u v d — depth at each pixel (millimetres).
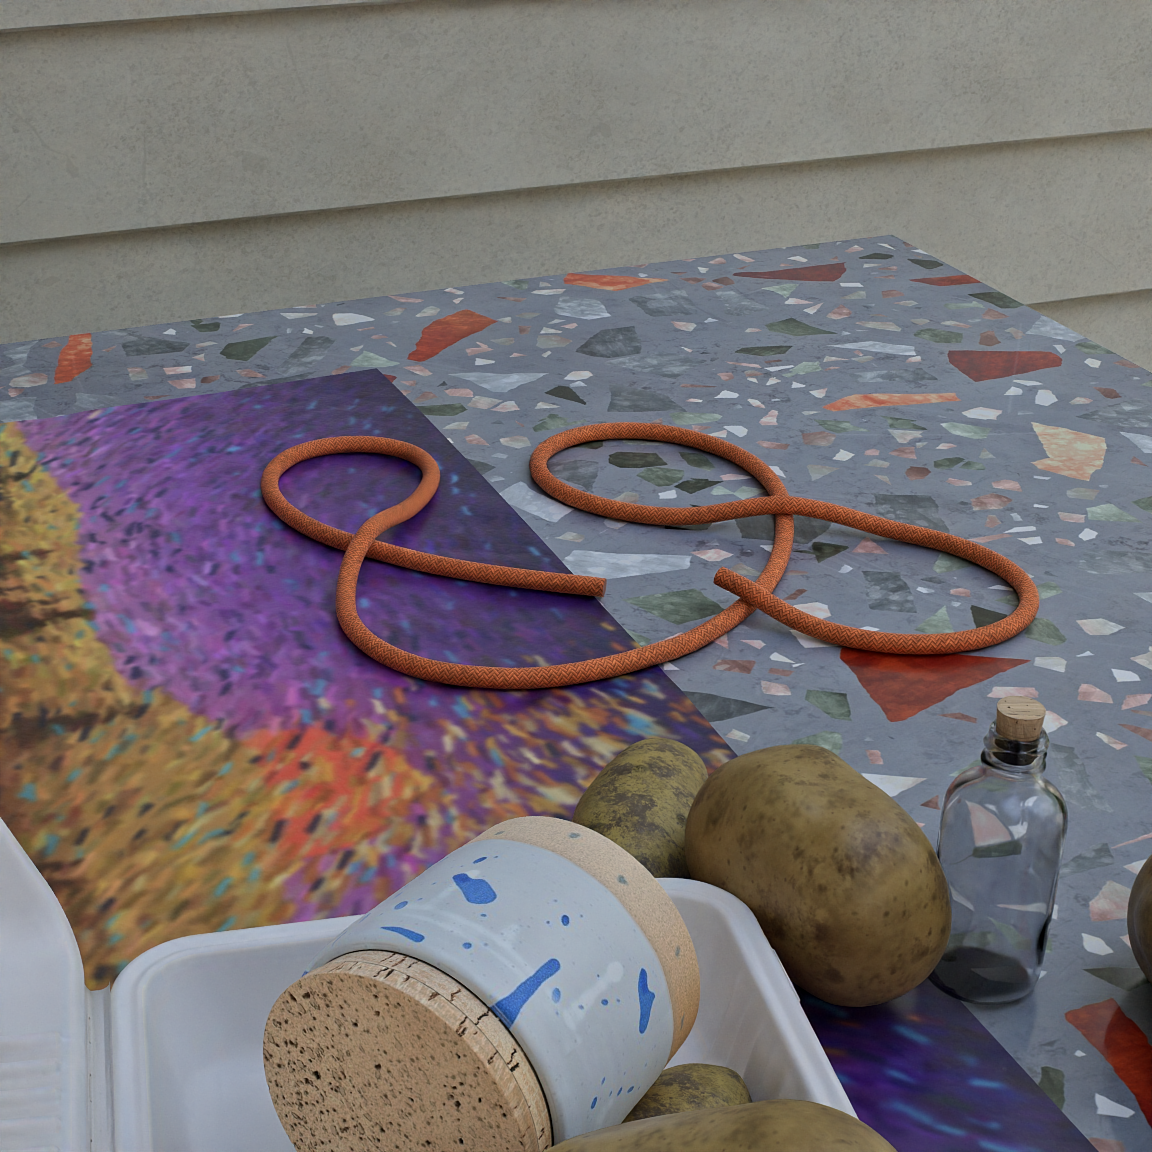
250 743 788
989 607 899
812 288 1309
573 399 1128
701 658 856
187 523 972
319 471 1032
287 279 1515
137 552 945
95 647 859
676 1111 547
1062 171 1737
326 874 707
